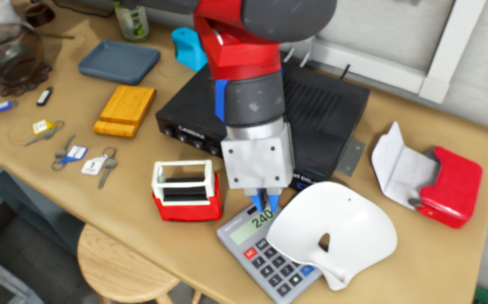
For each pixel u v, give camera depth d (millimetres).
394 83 700
